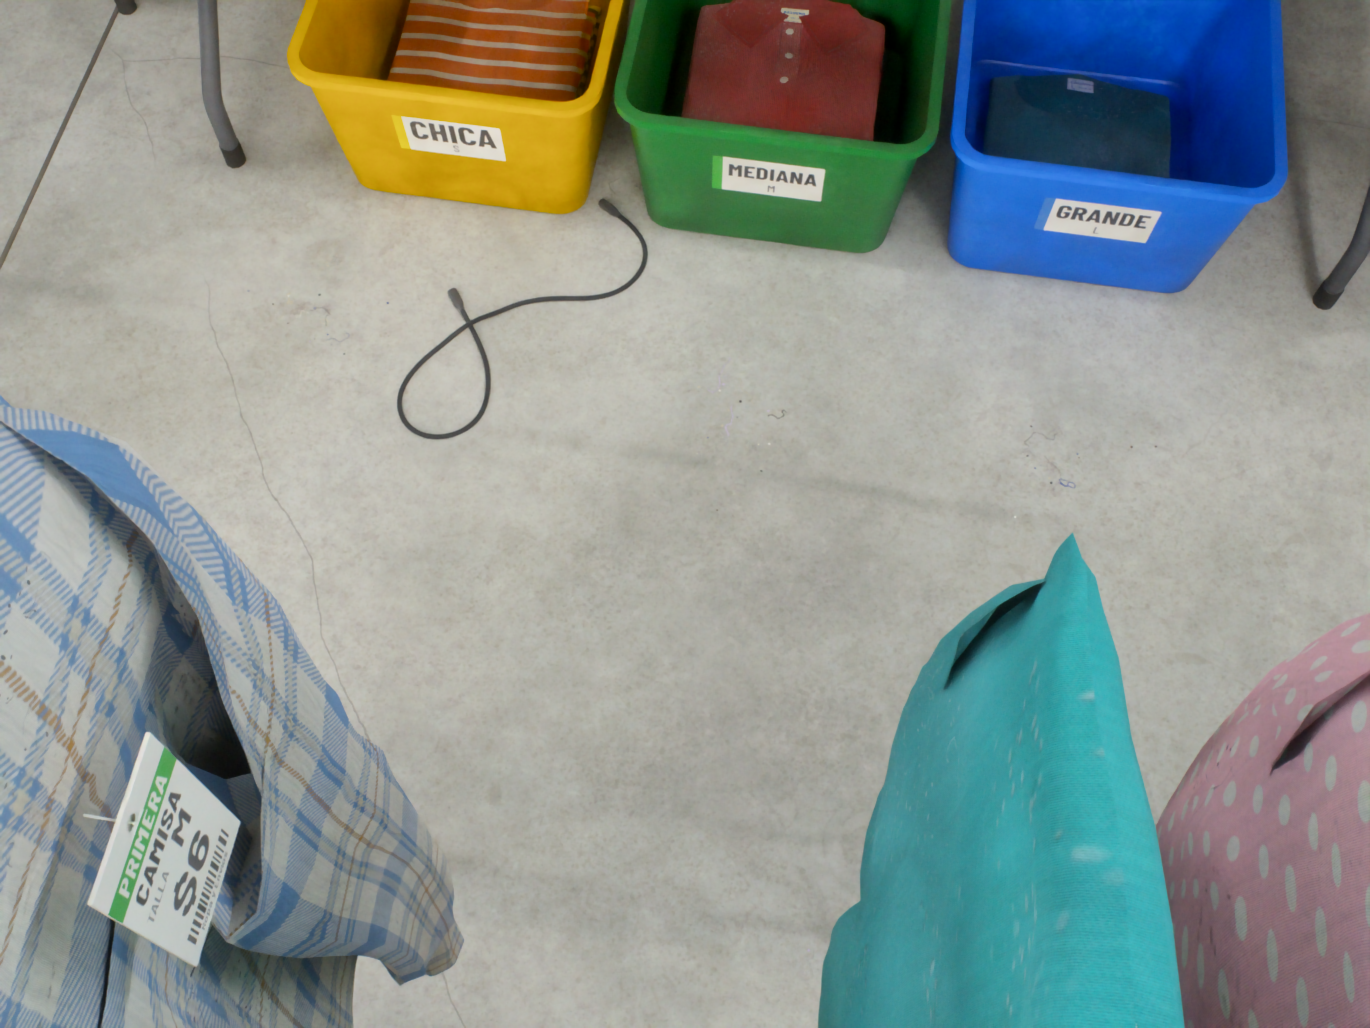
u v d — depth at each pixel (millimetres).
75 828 419
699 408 1861
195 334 1913
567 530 1781
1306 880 366
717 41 1976
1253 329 1916
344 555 1766
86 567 385
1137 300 1937
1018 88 2051
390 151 1922
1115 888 241
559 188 1939
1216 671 1697
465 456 1829
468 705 1678
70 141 2063
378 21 2052
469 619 1727
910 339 1909
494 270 1960
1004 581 1749
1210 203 1743
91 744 412
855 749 1654
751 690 1686
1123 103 2042
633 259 1968
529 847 1602
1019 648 333
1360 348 1902
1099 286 1948
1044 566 1759
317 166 2042
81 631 388
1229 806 420
